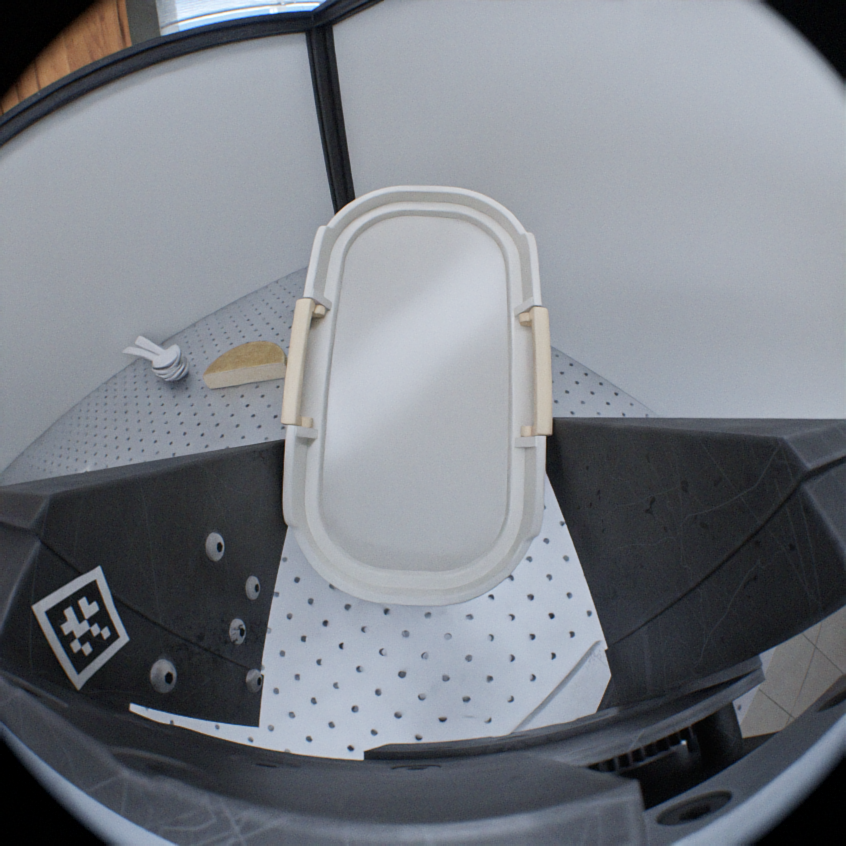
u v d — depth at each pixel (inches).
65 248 12.61
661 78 6.33
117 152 11.69
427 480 4.29
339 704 8.39
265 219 22.48
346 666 9.25
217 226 20.19
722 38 3.63
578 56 7.73
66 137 8.33
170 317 21.55
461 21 9.25
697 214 8.80
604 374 16.86
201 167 16.56
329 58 15.35
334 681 8.90
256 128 17.20
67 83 5.56
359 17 11.88
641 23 5.13
